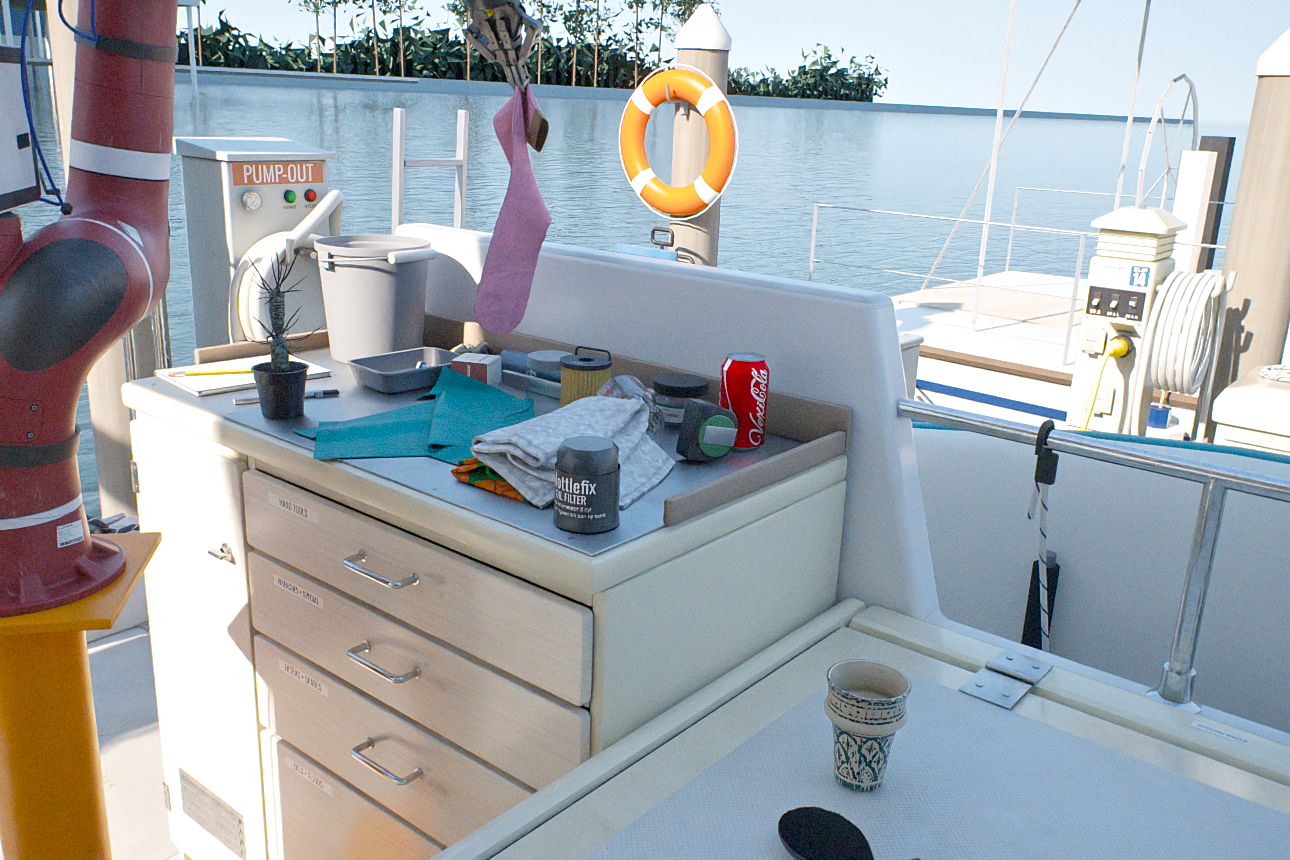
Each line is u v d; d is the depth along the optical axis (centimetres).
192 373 162.8
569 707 113.8
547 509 118.6
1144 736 116.9
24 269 108.7
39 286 107.7
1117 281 339.6
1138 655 173.1
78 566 118.8
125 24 121.5
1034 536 180.2
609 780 106.2
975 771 109.2
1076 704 124.2
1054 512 177.4
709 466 134.9
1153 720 120.1
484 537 115.7
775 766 108.7
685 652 122.2
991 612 187.6
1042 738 115.5
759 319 149.6
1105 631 175.7
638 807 101.7
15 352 107.1
